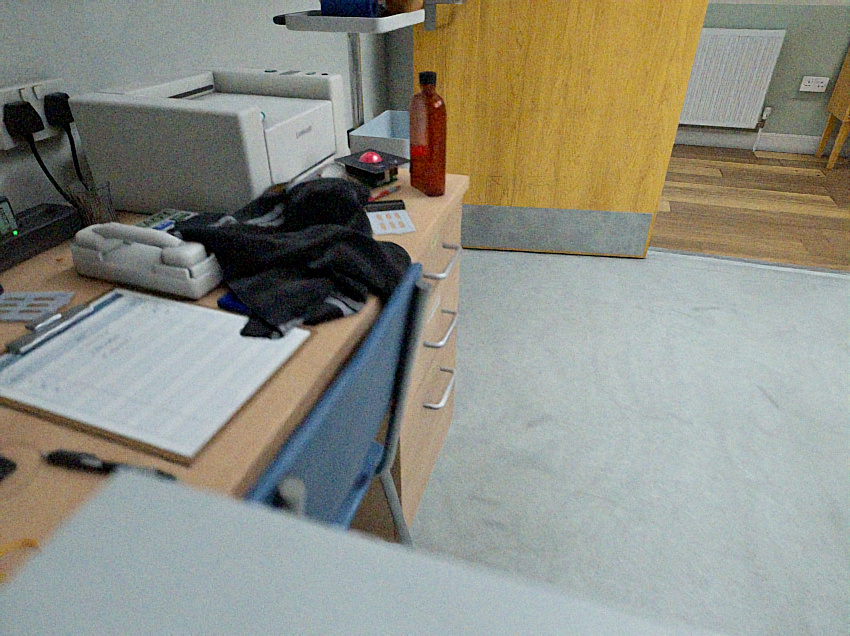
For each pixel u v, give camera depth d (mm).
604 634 207
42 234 833
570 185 2326
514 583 224
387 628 209
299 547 238
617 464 1455
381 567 230
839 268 2395
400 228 916
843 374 1776
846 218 2867
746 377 1762
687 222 2819
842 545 1253
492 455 1480
